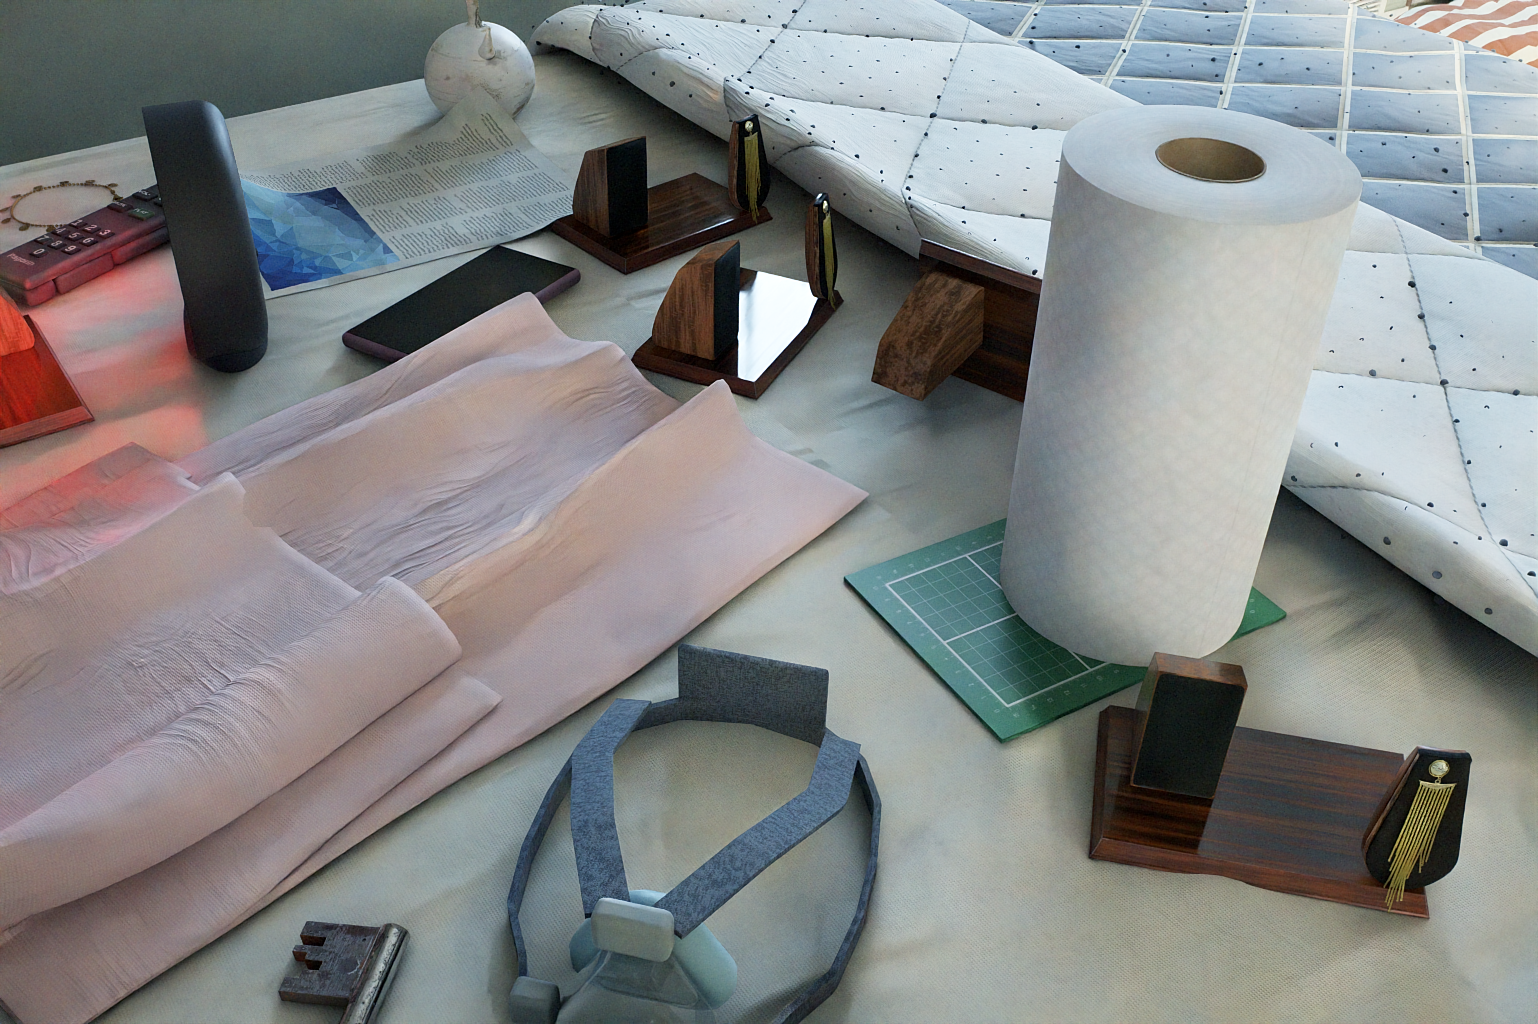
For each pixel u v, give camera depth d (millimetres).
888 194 983
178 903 569
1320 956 572
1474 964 570
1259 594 747
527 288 959
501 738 649
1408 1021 548
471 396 842
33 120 1965
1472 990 560
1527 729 676
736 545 764
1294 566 770
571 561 748
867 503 805
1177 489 638
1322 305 607
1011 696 682
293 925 570
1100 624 691
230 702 613
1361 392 858
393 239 1041
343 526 766
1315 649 717
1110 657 700
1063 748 660
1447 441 820
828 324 962
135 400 866
